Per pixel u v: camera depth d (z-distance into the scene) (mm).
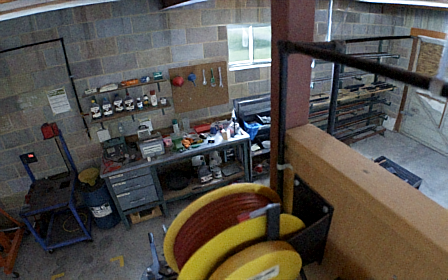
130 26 2456
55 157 2562
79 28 2191
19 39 1908
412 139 4881
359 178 526
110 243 2619
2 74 1931
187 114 3253
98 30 2301
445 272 348
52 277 2104
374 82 4777
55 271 2176
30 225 2097
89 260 2373
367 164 572
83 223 2451
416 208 435
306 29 629
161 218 3039
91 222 2742
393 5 4099
